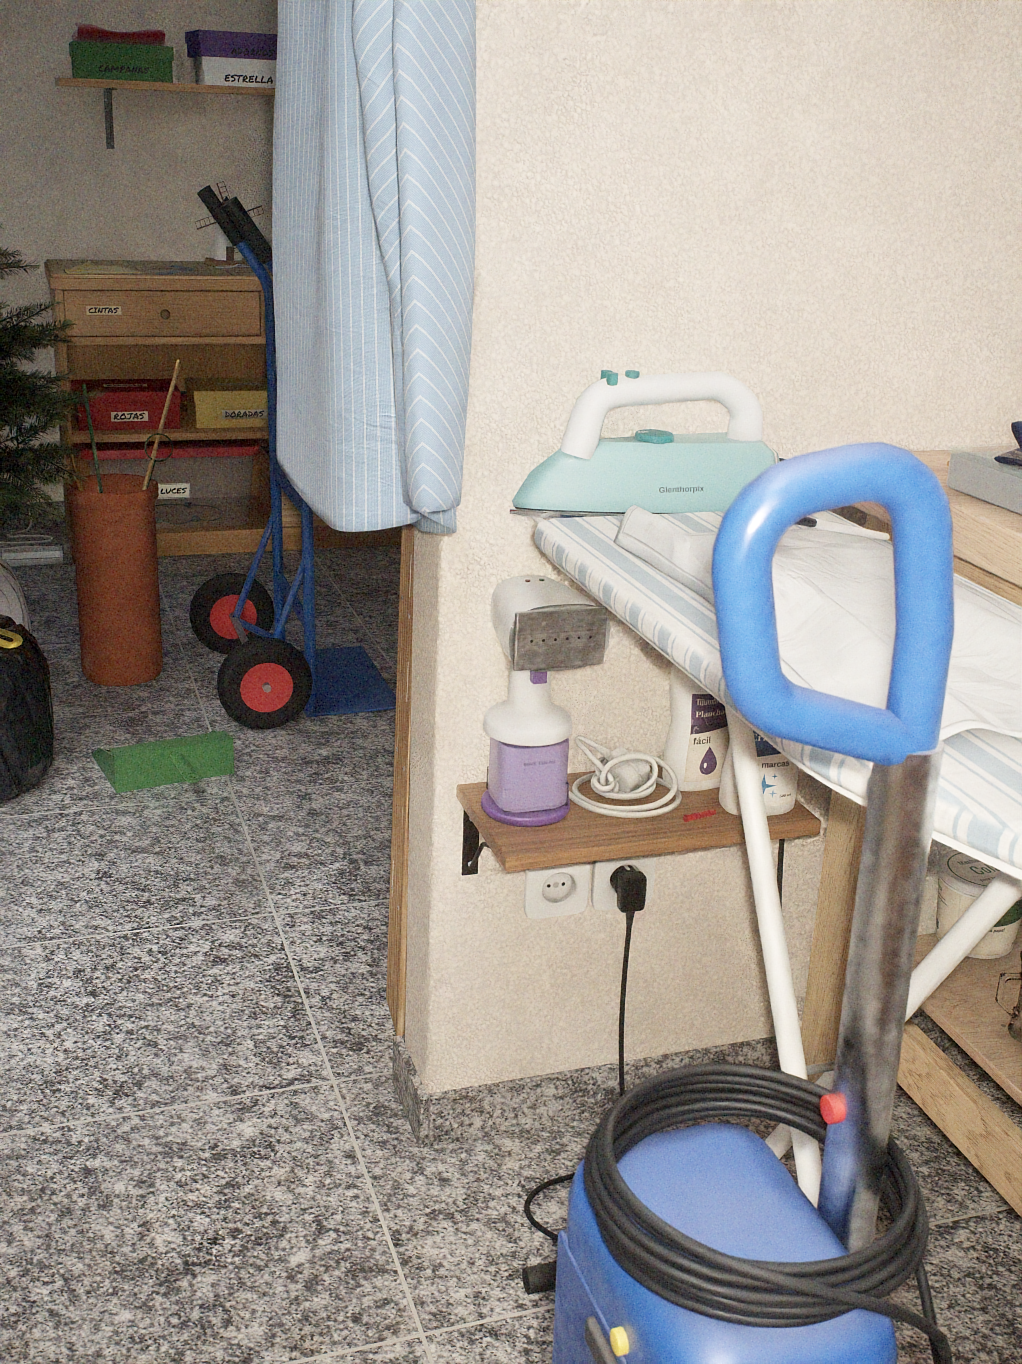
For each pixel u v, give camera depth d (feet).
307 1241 5.646
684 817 5.435
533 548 5.425
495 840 5.237
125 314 13.089
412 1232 5.715
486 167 4.892
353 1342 5.194
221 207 10.291
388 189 4.270
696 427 5.463
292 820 8.966
